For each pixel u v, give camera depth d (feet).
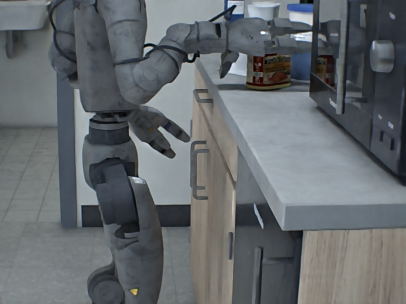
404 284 3.009
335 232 2.914
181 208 10.653
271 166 3.322
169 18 9.932
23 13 14.123
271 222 3.629
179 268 9.348
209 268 6.490
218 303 5.829
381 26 3.212
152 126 6.139
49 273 9.078
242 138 3.886
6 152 14.212
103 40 4.937
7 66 15.727
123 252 5.175
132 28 4.562
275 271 3.523
